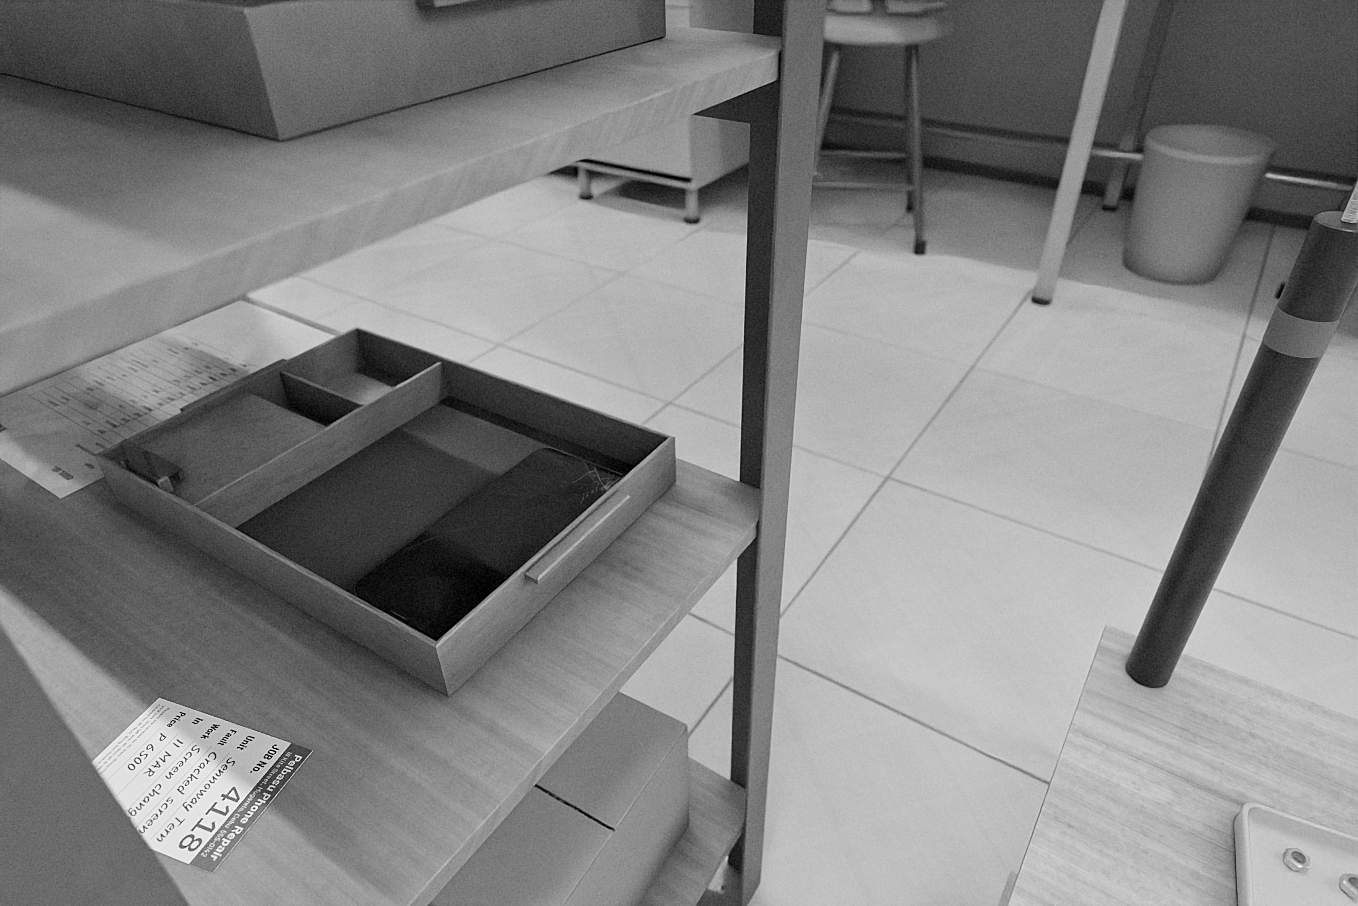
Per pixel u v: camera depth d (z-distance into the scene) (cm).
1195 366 157.1
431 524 51.0
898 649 103.0
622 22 36.5
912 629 105.6
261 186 22.5
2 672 17.4
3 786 18.2
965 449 136.7
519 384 58.0
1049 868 43.5
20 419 61.9
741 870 80.2
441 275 195.8
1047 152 234.2
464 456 56.7
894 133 254.9
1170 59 208.7
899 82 246.9
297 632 44.6
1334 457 133.4
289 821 35.9
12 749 18.1
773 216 40.4
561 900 52.0
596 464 55.7
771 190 43.4
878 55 246.5
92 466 57.0
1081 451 135.8
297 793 37.0
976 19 227.9
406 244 211.8
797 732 93.6
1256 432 41.9
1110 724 50.5
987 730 93.4
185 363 68.4
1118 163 216.7
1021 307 178.0
